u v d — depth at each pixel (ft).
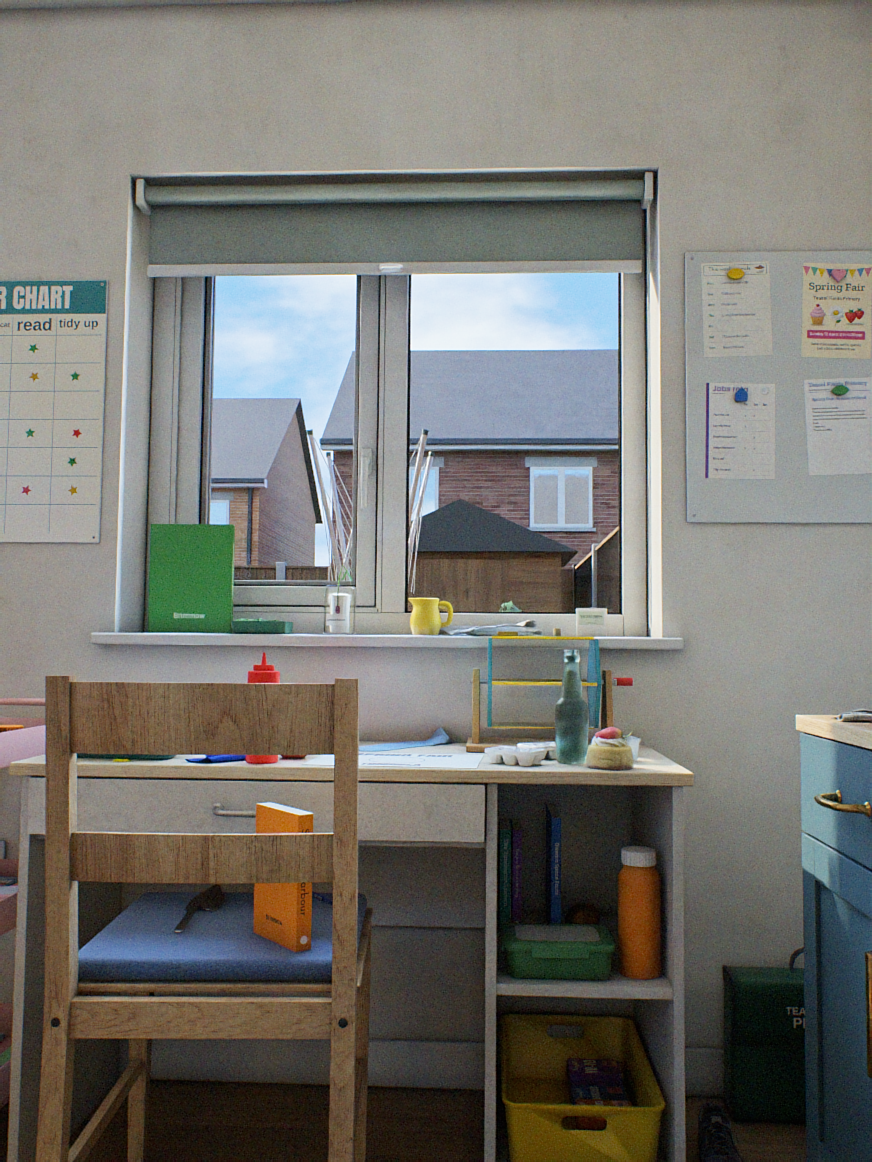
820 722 4.920
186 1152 5.969
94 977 4.615
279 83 7.475
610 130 7.325
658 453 7.228
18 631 7.281
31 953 5.603
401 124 7.406
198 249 7.611
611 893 6.843
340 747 4.452
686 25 7.352
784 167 7.242
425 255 7.521
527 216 7.503
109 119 7.521
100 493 7.306
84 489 7.313
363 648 7.149
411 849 6.904
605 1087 6.193
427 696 7.102
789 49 7.301
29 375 7.394
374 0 7.481
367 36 7.467
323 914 5.450
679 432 7.145
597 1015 6.791
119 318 7.408
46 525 7.308
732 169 7.260
